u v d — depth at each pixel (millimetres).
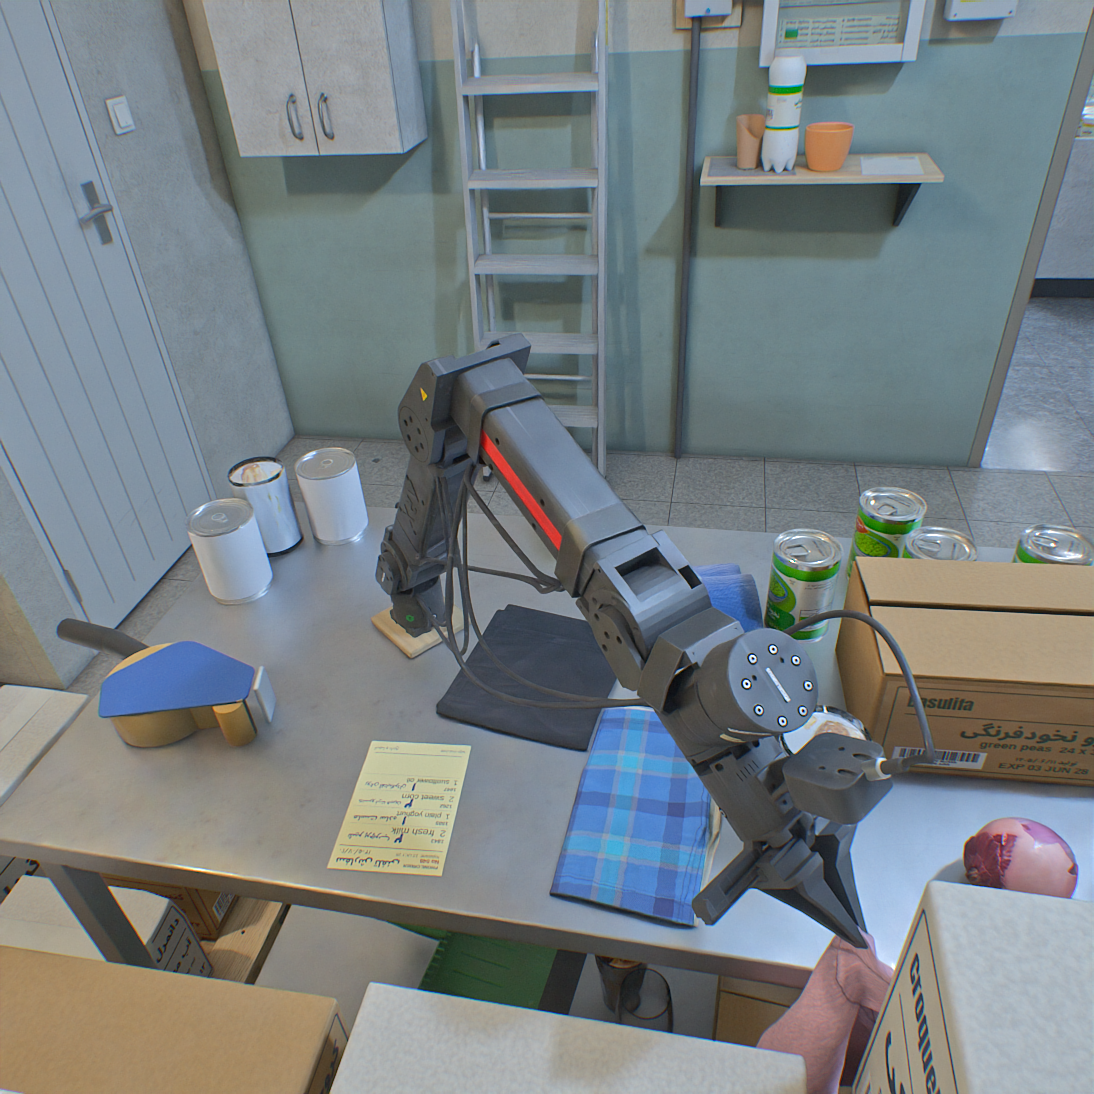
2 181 1895
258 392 3012
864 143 2326
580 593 594
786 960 663
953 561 850
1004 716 741
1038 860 643
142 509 2442
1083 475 2741
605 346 2635
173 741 883
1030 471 2779
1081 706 721
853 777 467
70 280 2112
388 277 2834
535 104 2432
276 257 2872
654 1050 579
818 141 2154
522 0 2287
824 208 2442
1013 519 2566
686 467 2925
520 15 2309
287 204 2755
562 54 2344
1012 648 742
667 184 2489
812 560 903
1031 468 2794
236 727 859
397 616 985
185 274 2559
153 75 2357
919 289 2521
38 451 2051
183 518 2636
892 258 2485
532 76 2330
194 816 807
